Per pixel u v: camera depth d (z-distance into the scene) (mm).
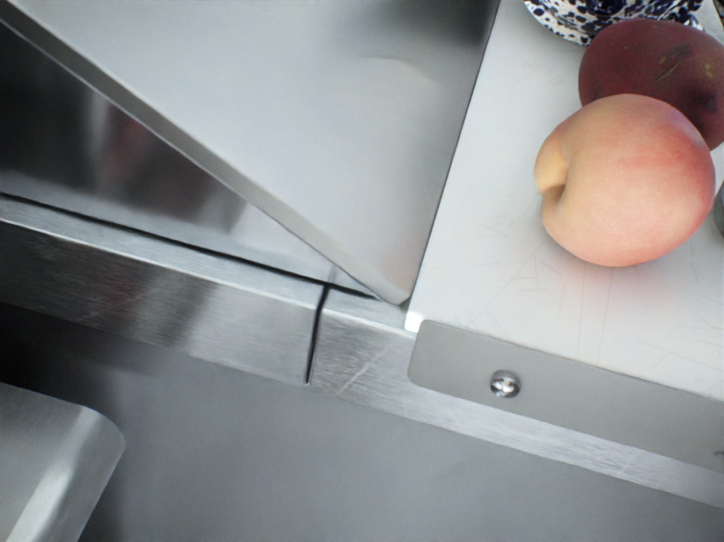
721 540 496
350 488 542
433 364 452
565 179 460
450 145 536
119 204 458
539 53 611
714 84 500
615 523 507
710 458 450
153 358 508
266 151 444
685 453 451
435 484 522
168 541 627
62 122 433
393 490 534
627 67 508
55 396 551
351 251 444
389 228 468
